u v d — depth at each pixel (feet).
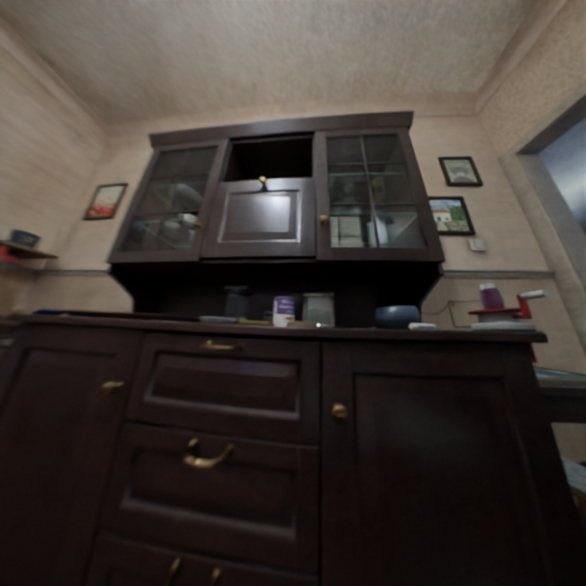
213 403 1.121
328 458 0.954
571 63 2.363
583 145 3.919
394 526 0.838
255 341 1.196
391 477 0.903
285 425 1.026
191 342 1.233
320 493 0.945
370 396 1.037
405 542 0.815
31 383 1.251
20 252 3.020
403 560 0.795
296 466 0.957
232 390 1.116
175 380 1.166
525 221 2.925
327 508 0.884
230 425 1.051
